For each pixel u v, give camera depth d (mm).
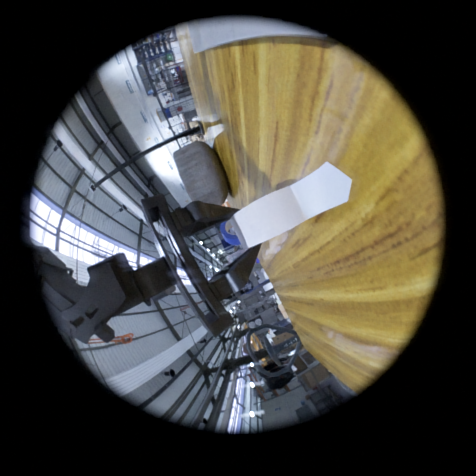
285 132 141
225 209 166
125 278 90
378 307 92
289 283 385
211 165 510
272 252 428
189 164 494
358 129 65
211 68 196
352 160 83
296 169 159
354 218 105
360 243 106
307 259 227
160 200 131
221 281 126
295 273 308
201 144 522
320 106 82
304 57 58
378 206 76
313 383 2198
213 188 544
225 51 125
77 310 51
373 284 98
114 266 86
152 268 109
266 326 733
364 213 92
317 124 96
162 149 8511
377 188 72
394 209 63
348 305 146
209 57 171
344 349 171
